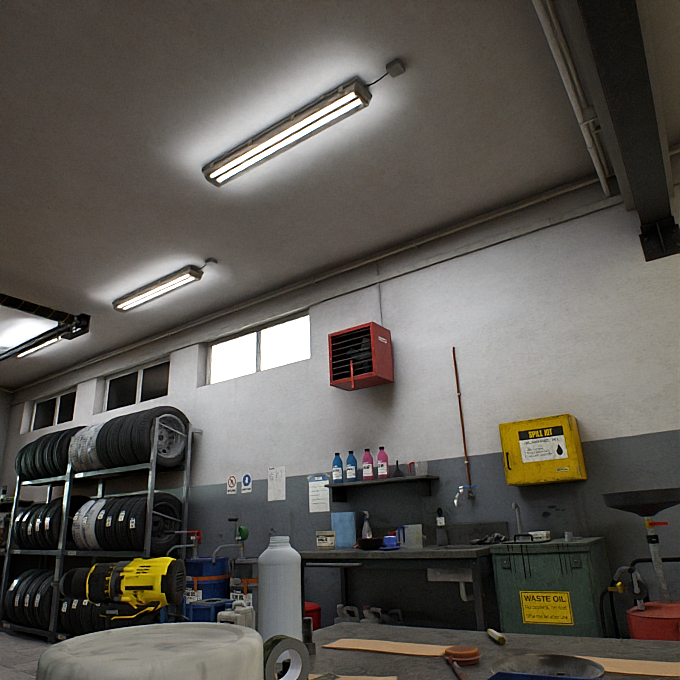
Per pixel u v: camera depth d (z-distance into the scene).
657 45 2.646
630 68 2.084
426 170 3.585
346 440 4.323
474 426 3.716
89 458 5.356
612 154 2.908
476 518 3.533
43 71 2.640
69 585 0.705
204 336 5.742
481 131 3.236
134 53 2.577
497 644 0.989
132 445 4.941
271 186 3.680
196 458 5.339
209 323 5.799
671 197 3.334
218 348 5.837
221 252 4.530
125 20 2.399
